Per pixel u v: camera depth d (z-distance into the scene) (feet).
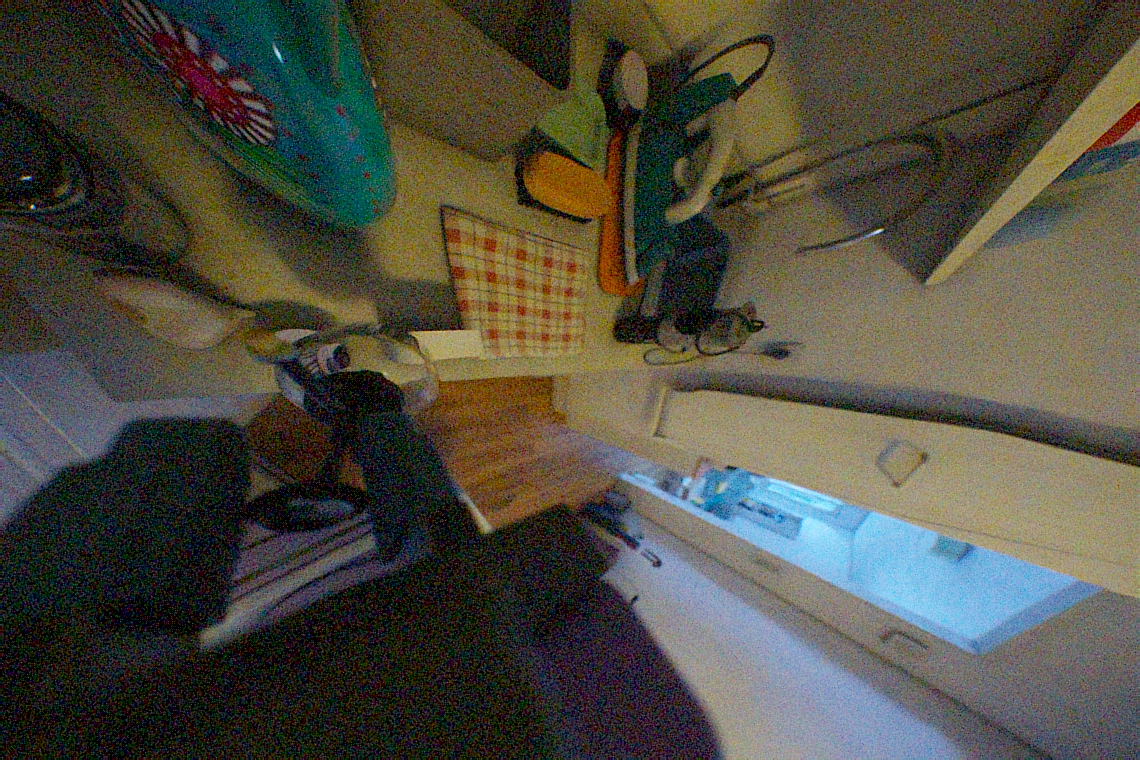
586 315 1.585
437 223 0.942
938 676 4.492
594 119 1.133
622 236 1.438
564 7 0.635
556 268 1.306
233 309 0.691
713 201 1.920
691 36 1.066
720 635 5.330
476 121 0.769
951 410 1.851
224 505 0.164
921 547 8.801
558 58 0.687
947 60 1.127
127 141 0.550
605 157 1.258
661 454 4.360
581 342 1.624
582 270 1.403
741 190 1.795
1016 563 6.382
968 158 1.573
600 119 1.128
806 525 18.715
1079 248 1.408
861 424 2.064
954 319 1.749
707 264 2.587
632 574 6.697
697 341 1.219
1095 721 3.467
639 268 1.488
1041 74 1.172
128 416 0.917
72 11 0.363
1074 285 1.441
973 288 1.669
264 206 0.691
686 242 2.400
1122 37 0.472
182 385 0.720
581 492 8.163
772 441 2.561
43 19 0.465
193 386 0.733
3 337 0.653
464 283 1.036
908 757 3.789
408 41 0.558
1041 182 0.703
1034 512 1.597
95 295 0.593
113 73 0.517
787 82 1.238
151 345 0.665
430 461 0.205
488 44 0.557
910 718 4.195
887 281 1.916
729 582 6.546
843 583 5.290
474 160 0.938
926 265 1.776
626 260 1.507
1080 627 3.374
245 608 0.920
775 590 6.228
